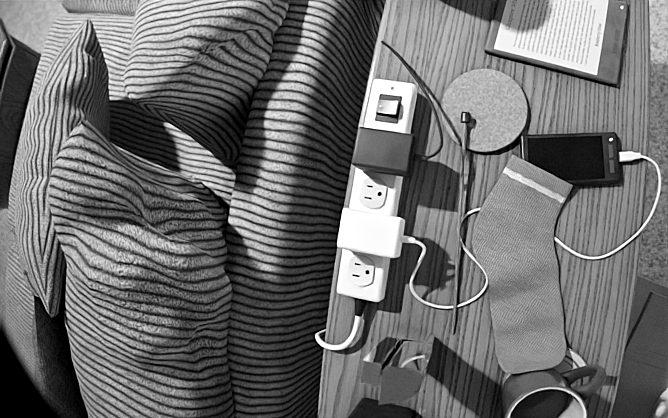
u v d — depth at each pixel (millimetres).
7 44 988
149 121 808
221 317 476
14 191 758
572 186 510
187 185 535
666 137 1263
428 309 483
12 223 738
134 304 364
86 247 363
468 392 452
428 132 541
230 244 537
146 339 361
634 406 568
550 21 570
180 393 382
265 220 543
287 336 539
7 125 1148
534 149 522
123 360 359
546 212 506
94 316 356
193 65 493
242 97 592
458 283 491
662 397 562
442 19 583
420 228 510
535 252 493
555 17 571
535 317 472
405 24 582
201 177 774
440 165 530
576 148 522
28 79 1266
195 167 779
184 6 526
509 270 480
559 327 470
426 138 539
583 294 484
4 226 1170
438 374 460
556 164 517
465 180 525
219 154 751
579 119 543
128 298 360
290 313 549
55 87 519
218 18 517
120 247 370
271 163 563
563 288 487
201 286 428
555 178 509
